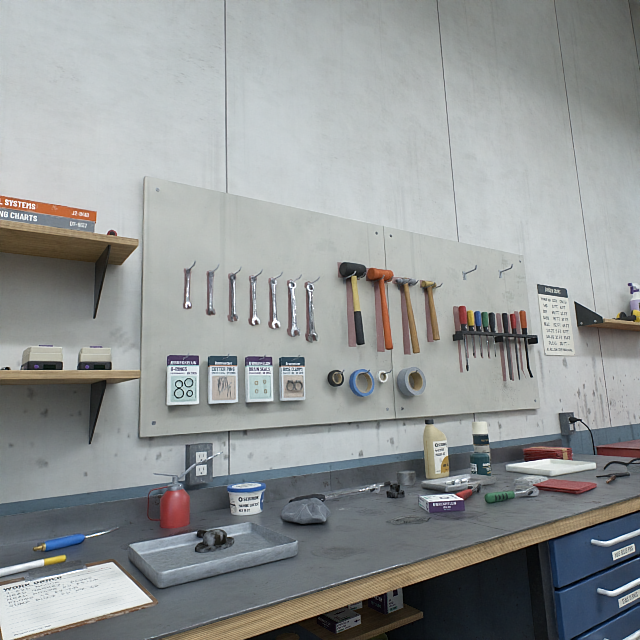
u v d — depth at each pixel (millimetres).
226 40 1869
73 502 1347
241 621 790
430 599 1607
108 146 1558
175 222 1614
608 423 2942
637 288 3229
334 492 1763
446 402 2176
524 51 3094
